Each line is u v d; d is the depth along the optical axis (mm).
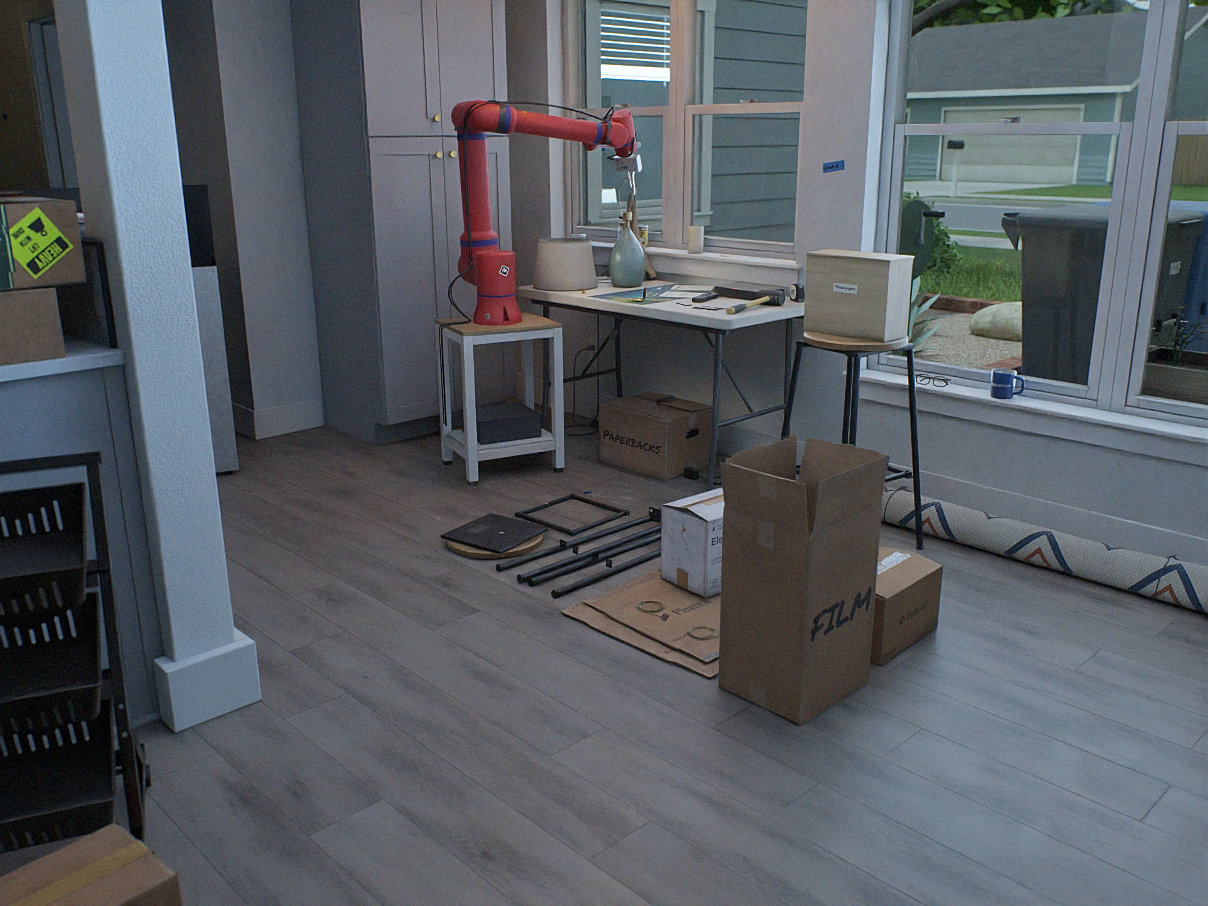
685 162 4643
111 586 2048
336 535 3741
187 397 2383
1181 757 2376
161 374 2331
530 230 5343
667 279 4728
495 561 3505
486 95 4743
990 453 3762
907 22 3803
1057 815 2177
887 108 3881
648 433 4324
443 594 3253
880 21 3764
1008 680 2720
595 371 5204
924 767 2347
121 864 1773
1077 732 2480
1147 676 2735
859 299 3314
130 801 2019
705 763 2368
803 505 2352
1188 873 2001
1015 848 2077
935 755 2392
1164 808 2196
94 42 2099
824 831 2133
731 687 2653
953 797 2239
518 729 2508
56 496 2029
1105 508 3501
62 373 2248
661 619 3033
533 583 3295
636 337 4947
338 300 4825
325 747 2437
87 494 2337
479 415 4365
